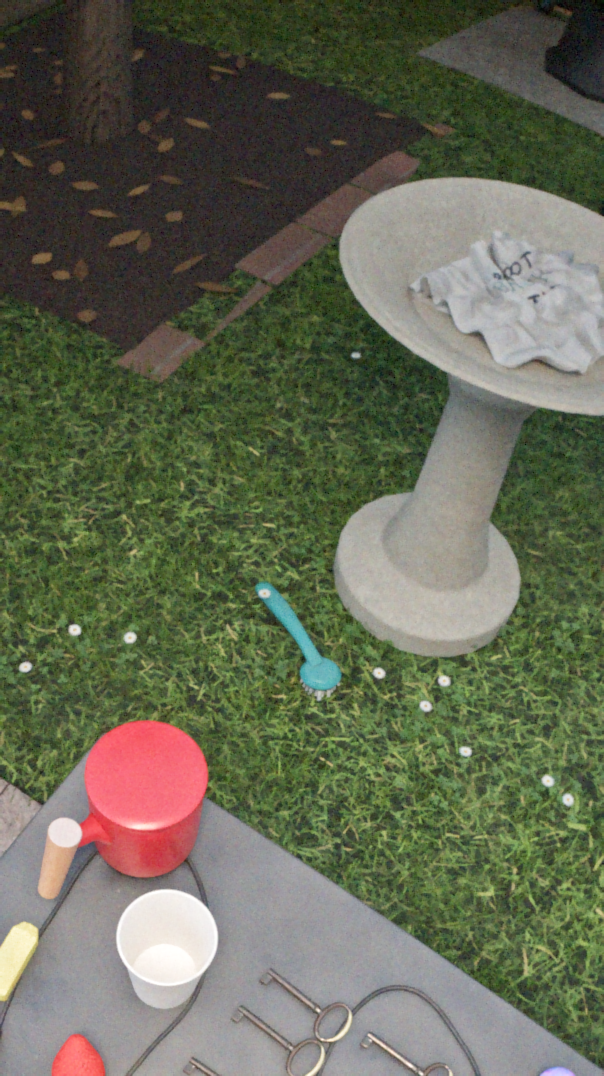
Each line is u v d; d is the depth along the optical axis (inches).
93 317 79.92
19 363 78.97
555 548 77.30
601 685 74.65
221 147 87.48
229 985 38.47
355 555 72.91
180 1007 38.20
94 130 85.42
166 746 35.19
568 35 91.08
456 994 38.86
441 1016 38.56
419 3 100.51
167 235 83.36
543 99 94.88
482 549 69.49
